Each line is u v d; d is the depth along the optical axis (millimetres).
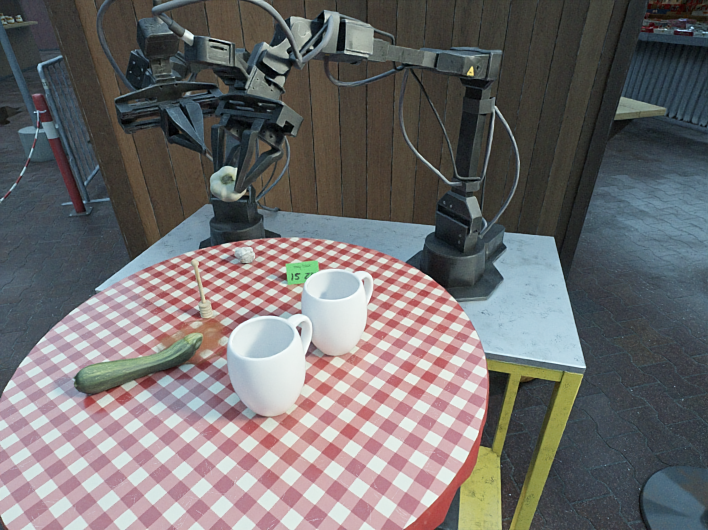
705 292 2530
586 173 2281
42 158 4910
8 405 610
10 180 4439
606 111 2123
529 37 1881
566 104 2076
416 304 773
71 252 3152
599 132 2173
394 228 1184
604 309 2425
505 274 981
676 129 5198
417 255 1044
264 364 512
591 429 1784
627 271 2734
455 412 576
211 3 1589
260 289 827
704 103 5025
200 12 1596
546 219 2398
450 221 909
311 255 927
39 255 3130
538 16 1847
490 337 808
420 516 466
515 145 829
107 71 1631
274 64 552
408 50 658
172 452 539
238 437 554
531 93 2012
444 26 1789
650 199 3599
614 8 1895
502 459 1684
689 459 1663
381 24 1738
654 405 1876
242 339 582
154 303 800
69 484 508
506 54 1898
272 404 544
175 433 562
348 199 2094
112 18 1553
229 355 530
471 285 929
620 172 4123
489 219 2319
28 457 540
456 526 1236
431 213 2227
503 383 2001
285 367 525
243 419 577
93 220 3593
